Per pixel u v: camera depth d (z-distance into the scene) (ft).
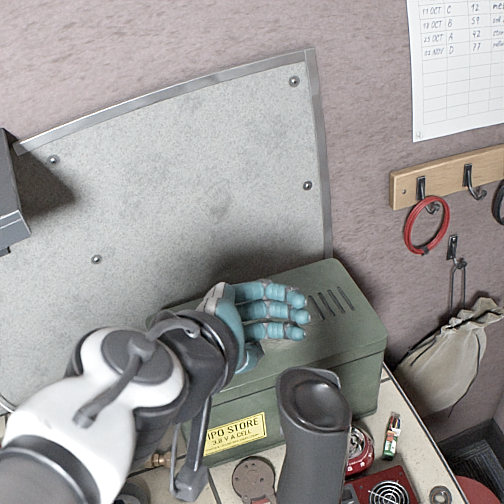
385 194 2.542
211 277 2.815
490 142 2.282
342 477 1.438
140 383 1.003
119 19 1.745
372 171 2.421
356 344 2.106
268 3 1.720
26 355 3.028
